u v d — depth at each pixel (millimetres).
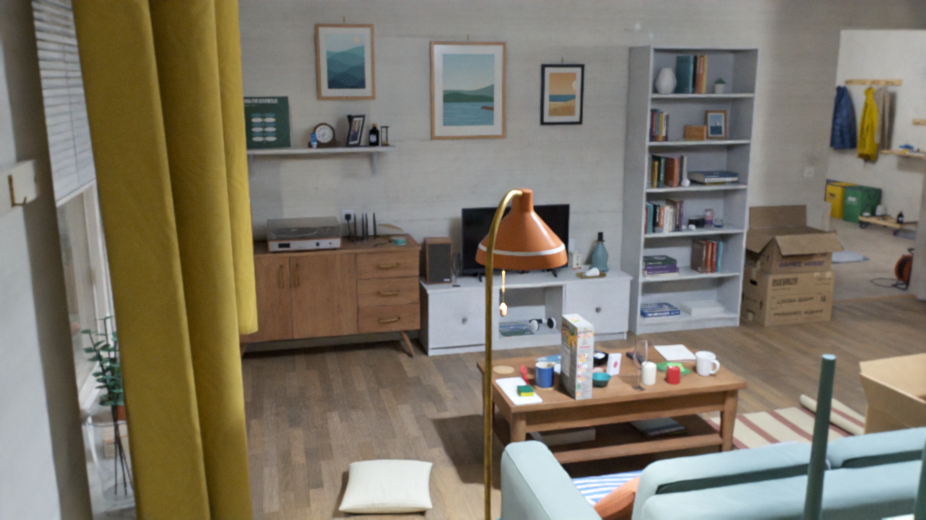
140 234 1340
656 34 5363
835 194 9893
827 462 2001
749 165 5394
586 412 3376
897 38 9211
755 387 4543
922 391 2800
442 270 5046
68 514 1388
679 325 5560
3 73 1175
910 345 5244
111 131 1294
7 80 1191
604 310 5271
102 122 1292
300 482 3491
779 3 5530
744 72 5388
